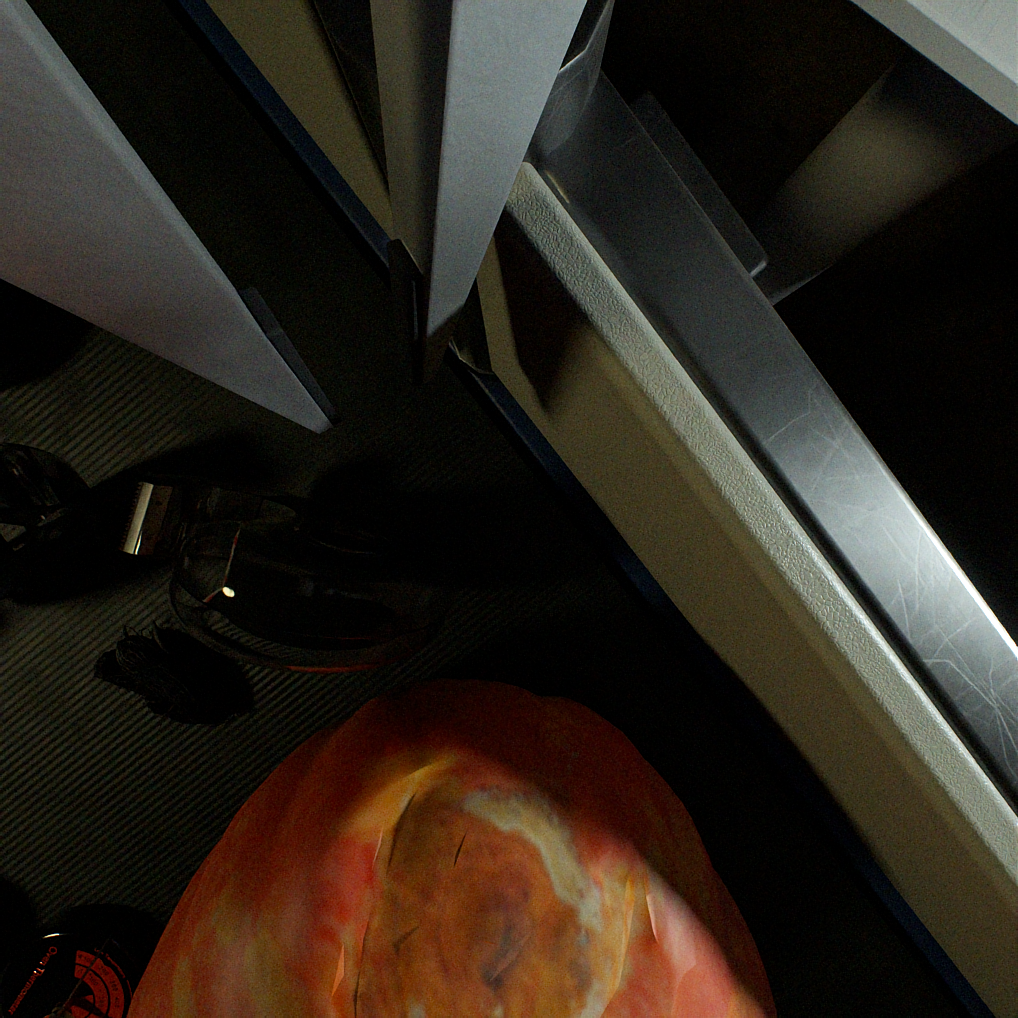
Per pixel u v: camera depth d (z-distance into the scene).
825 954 0.160
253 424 0.144
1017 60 0.158
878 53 0.904
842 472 0.053
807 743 0.104
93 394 0.143
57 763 0.151
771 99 0.906
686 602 0.116
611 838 0.077
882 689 0.053
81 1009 0.147
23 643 0.148
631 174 0.050
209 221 0.140
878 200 0.312
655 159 0.050
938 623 0.054
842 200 0.327
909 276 0.934
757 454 0.053
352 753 0.086
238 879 0.076
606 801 0.082
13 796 0.151
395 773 0.080
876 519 0.053
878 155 0.289
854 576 0.054
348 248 0.141
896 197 0.305
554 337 0.059
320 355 0.143
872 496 0.053
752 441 0.053
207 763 0.151
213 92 0.138
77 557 0.146
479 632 0.150
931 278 0.935
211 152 0.139
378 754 0.083
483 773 0.080
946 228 0.929
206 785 0.152
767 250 0.412
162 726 0.150
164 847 0.153
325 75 0.069
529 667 0.151
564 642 0.151
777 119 0.908
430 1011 0.060
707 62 0.899
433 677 0.151
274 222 0.141
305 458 0.145
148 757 0.151
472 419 0.146
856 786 0.089
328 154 0.123
